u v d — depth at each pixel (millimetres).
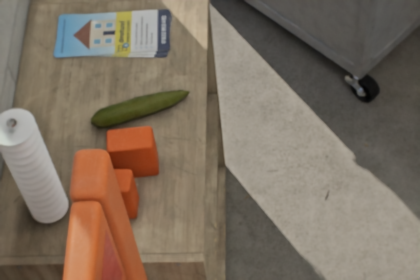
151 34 1621
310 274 2011
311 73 2324
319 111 2256
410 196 2102
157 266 1384
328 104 2265
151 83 1564
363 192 2117
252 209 2115
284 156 2190
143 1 1672
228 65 2359
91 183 1012
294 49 2372
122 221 1117
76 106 1548
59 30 1643
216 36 2418
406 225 2061
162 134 1502
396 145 2183
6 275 1420
